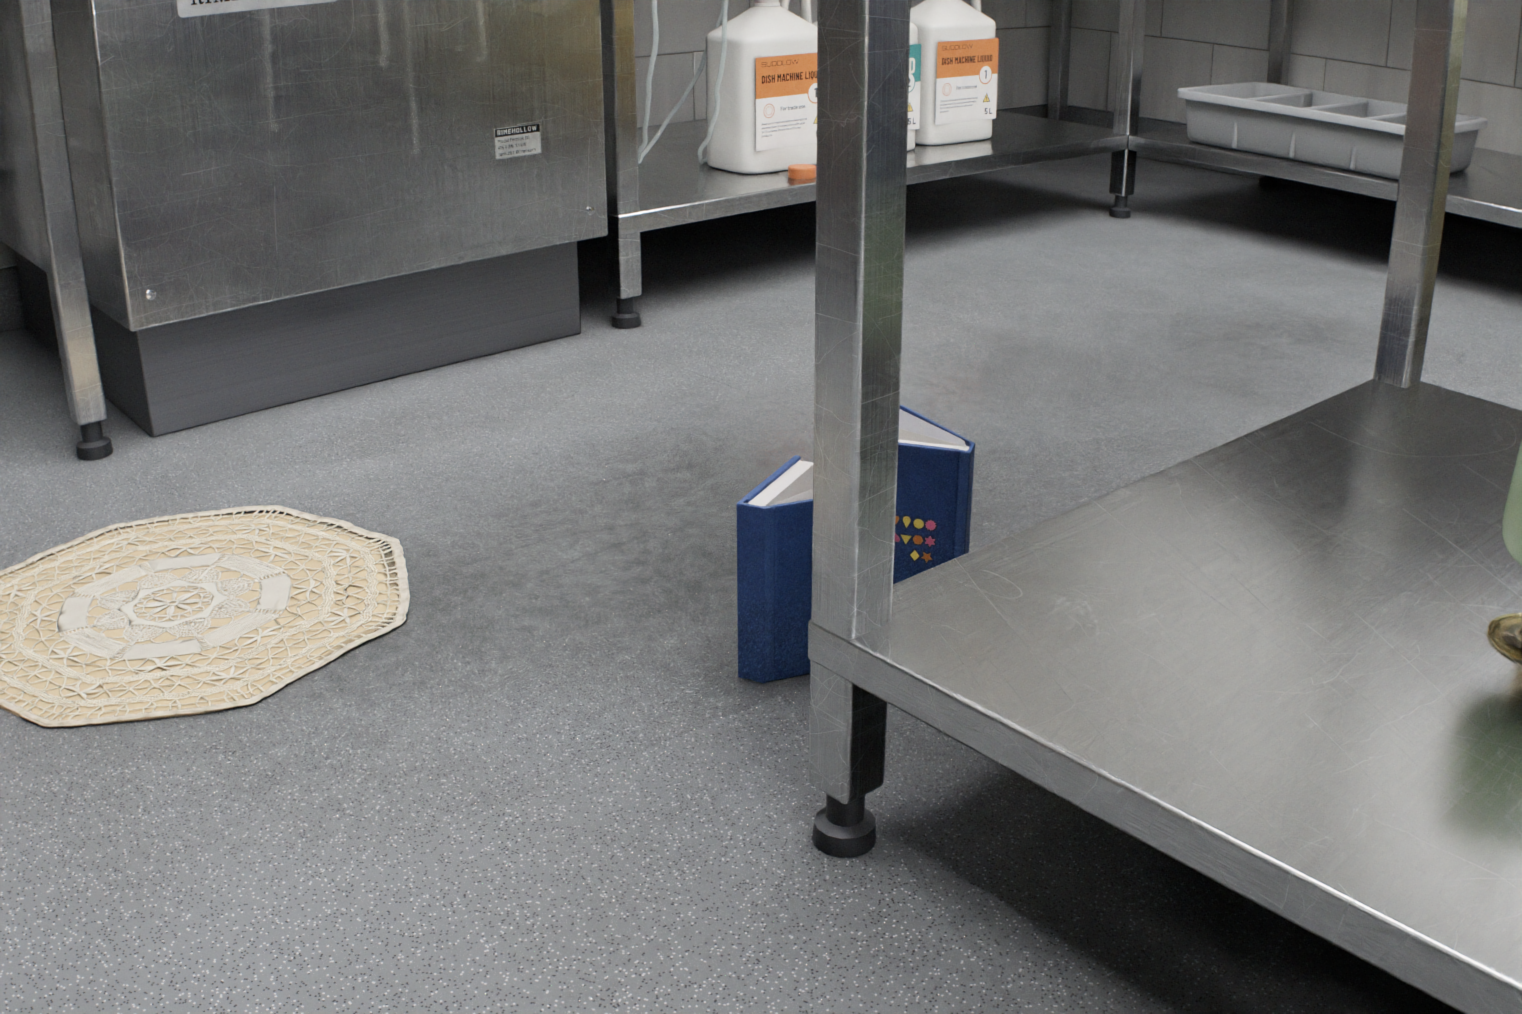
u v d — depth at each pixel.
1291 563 0.970
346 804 1.006
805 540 1.127
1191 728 0.778
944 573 0.962
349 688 1.156
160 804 1.000
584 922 0.890
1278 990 0.814
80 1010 0.798
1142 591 0.934
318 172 1.688
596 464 1.607
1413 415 1.249
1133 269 2.427
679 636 1.238
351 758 1.061
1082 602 0.921
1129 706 0.802
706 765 1.055
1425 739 0.759
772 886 0.923
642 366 1.933
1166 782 0.731
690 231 2.694
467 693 1.150
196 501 1.518
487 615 1.275
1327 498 1.074
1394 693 0.806
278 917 0.888
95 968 0.834
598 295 2.274
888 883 0.924
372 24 1.673
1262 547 0.994
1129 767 0.745
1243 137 2.573
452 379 1.891
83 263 1.561
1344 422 1.232
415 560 1.380
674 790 1.025
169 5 1.506
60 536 1.434
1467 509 1.052
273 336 1.767
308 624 1.252
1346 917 0.638
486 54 1.785
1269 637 0.873
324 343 1.816
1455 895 0.632
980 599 0.927
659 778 1.039
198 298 1.637
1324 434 1.204
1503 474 1.118
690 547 1.404
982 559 0.982
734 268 2.427
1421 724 0.773
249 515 1.475
